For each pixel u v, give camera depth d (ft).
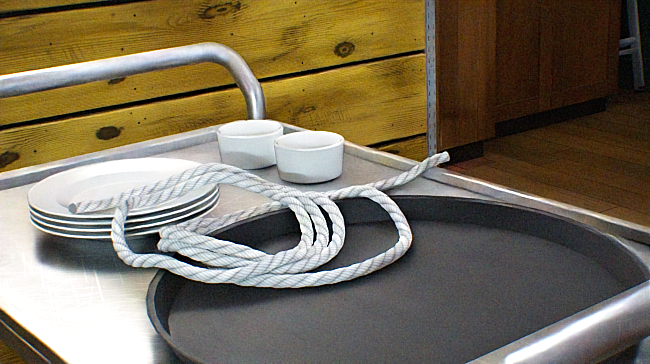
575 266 2.518
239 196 3.217
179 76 7.993
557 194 11.592
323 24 8.666
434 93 9.559
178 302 2.422
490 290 2.404
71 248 2.842
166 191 2.899
